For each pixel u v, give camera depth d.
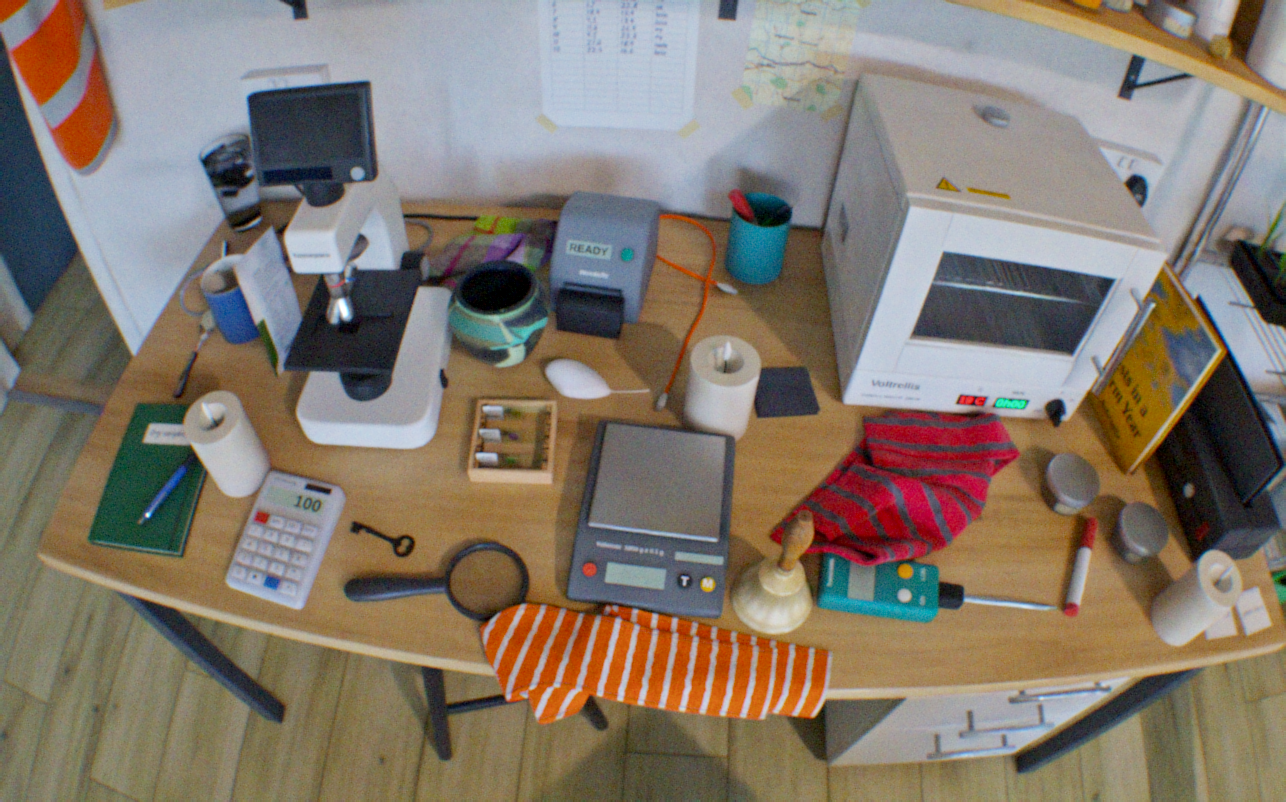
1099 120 0.947
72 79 0.796
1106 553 0.770
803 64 0.943
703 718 1.341
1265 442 0.687
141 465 0.740
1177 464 0.814
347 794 1.157
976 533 0.786
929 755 1.061
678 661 0.669
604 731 1.310
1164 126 0.932
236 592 0.669
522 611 0.686
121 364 1.801
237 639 1.334
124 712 1.159
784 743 1.311
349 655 1.354
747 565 0.749
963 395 0.864
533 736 1.290
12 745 1.009
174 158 1.061
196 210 1.148
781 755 1.294
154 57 0.909
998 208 0.689
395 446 0.799
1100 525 0.797
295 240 0.618
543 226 1.032
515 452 0.818
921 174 0.713
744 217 0.987
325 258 0.636
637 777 1.252
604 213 0.925
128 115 0.985
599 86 0.985
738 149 1.053
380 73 0.967
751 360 0.800
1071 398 0.859
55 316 1.911
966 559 0.763
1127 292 0.724
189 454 0.760
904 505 0.782
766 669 0.667
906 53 0.915
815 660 0.678
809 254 1.089
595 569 0.707
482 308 0.914
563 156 1.074
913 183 0.699
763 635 0.698
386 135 1.047
